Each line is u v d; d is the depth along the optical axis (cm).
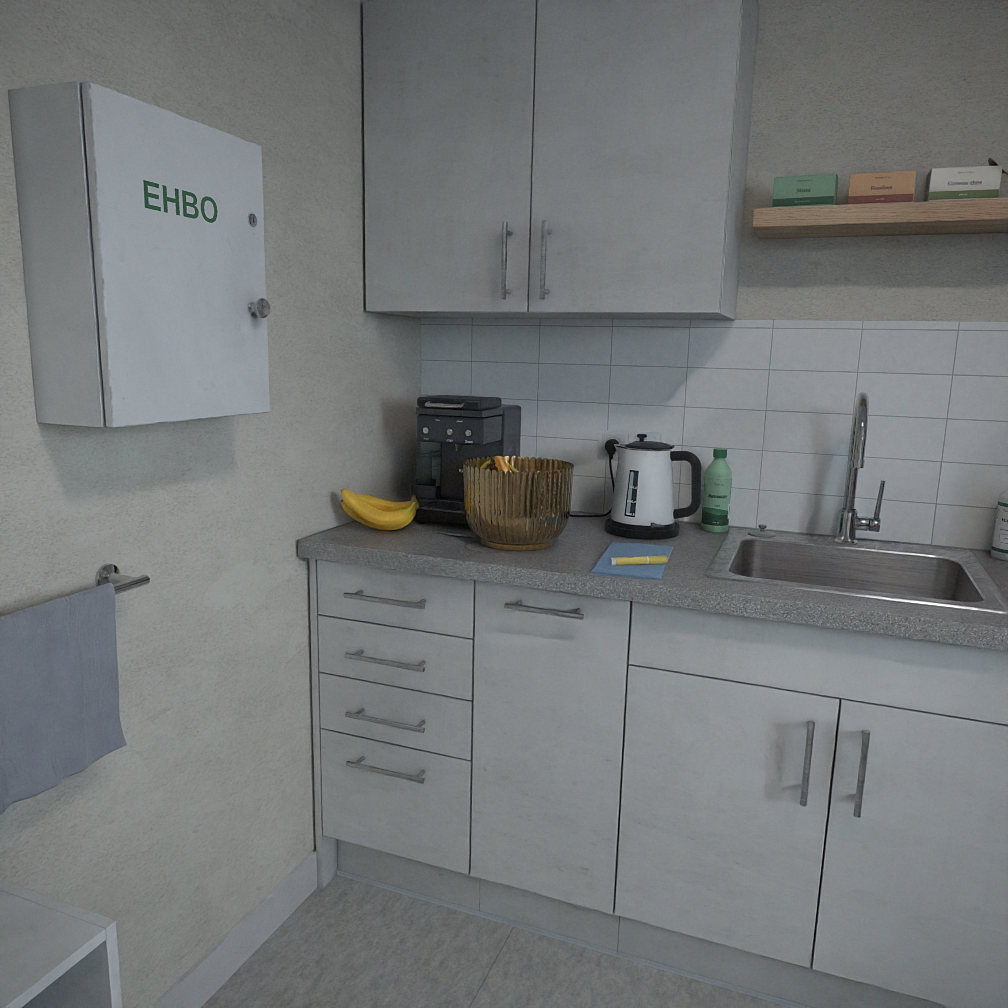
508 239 185.0
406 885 202.5
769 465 203.4
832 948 158.5
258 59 158.7
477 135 183.5
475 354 227.2
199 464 153.8
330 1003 168.8
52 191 112.2
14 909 104.5
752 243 196.8
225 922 173.7
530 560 170.6
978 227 171.2
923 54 177.7
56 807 130.6
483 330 225.1
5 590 118.8
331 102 182.3
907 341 187.5
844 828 153.7
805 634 150.2
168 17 137.1
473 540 187.4
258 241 140.9
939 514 191.2
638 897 172.1
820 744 152.6
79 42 121.9
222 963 172.1
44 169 112.1
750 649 154.4
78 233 111.8
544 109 177.1
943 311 184.6
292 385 178.4
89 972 104.2
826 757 152.6
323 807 199.7
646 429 213.2
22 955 96.7
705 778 162.1
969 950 149.1
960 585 172.5
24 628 113.1
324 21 177.2
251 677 174.3
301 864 197.9
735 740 158.5
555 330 217.6
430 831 189.1
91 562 132.6
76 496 128.7
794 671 152.1
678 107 167.1
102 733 128.6
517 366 223.3
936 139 179.4
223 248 133.0
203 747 162.1
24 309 117.5
